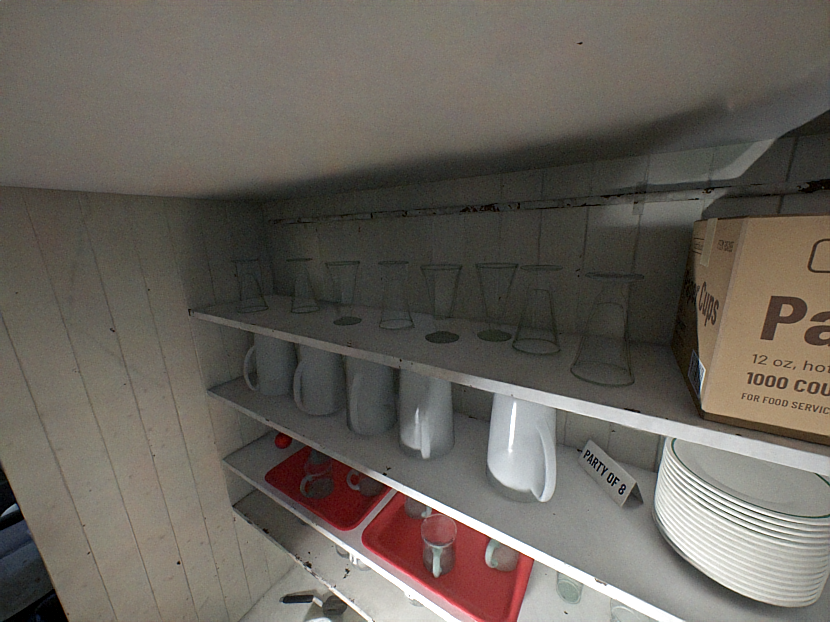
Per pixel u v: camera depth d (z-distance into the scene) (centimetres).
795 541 37.4
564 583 69.5
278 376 113.0
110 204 80.7
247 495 121.0
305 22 18.1
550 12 17.8
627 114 34.4
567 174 60.8
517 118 34.7
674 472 46.8
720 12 18.2
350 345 62.7
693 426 34.8
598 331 64.1
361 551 77.8
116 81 24.2
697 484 43.4
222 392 102.4
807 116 36.6
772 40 21.2
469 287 77.2
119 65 22.0
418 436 77.6
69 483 80.3
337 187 81.6
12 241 68.5
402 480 63.9
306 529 106.3
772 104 32.6
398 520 85.5
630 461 66.5
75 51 20.3
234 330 110.7
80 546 83.4
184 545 105.0
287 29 18.7
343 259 97.8
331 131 37.3
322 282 105.4
